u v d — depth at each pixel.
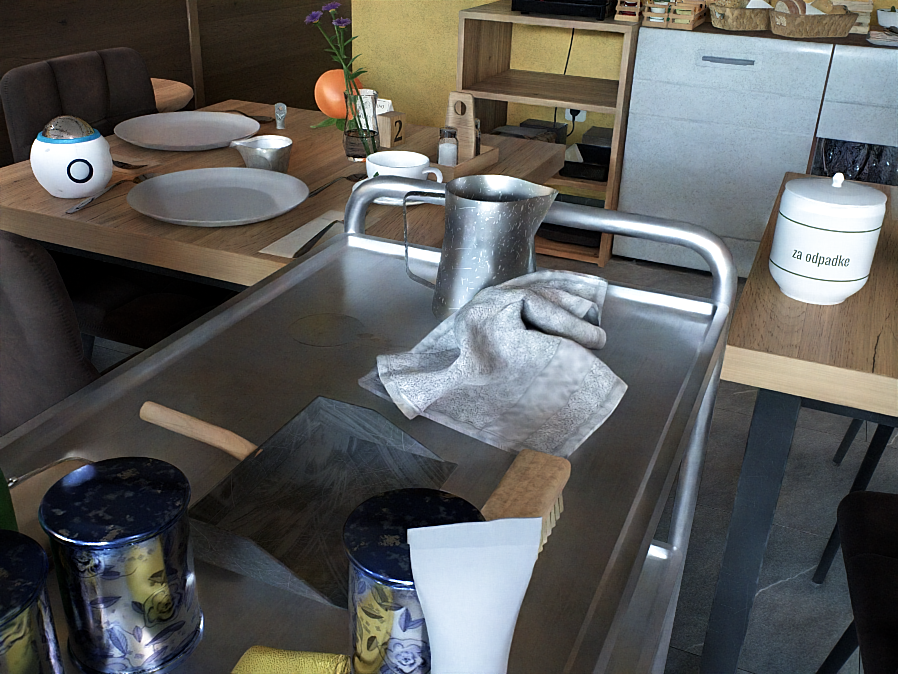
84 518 0.452
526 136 3.548
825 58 2.761
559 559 0.587
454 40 3.717
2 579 0.411
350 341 0.858
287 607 0.540
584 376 0.771
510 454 0.694
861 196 1.072
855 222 1.058
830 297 1.109
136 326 1.676
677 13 2.948
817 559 1.842
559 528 0.615
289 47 3.472
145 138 1.705
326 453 0.685
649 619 0.985
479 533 0.384
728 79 2.896
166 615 0.479
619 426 0.736
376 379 0.783
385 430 0.691
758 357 1.008
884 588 1.081
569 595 0.557
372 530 0.451
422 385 0.728
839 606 1.721
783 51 2.800
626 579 0.548
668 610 1.009
